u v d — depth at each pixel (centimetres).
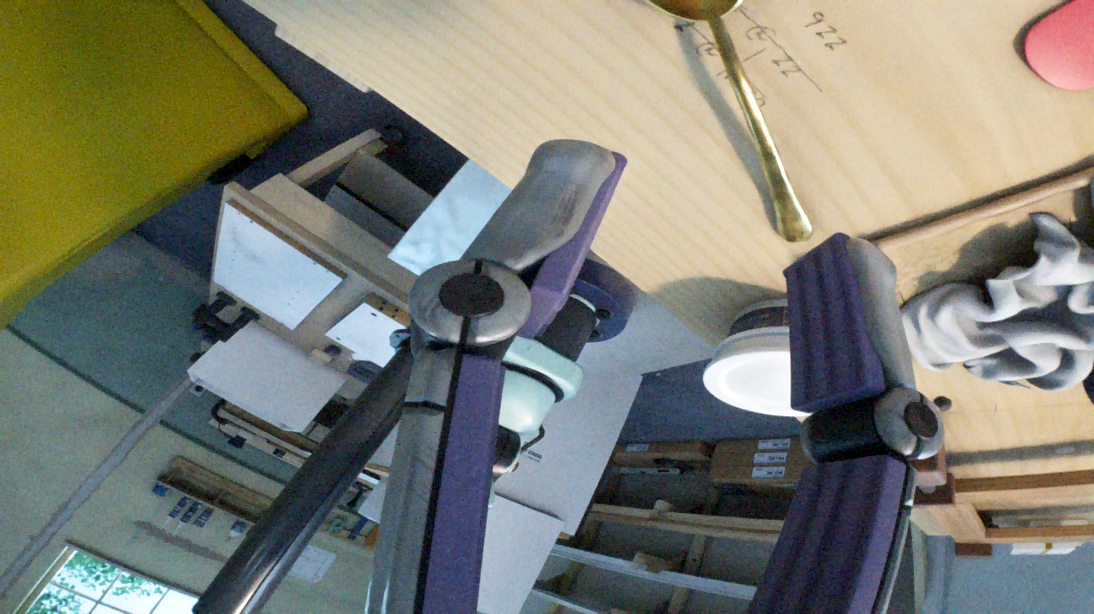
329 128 123.5
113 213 79.4
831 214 22.3
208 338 238.9
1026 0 10.2
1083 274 15.8
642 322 61.7
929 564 122.3
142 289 260.0
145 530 207.7
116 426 222.4
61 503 184.8
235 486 251.1
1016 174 16.0
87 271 239.5
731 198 23.9
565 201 5.5
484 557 97.3
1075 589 72.5
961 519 39.7
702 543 208.5
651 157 23.5
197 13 90.2
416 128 114.0
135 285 257.7
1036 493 29.4
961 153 16.5
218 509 226.2
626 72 19.6
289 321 123.0
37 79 64.3
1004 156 15.7
